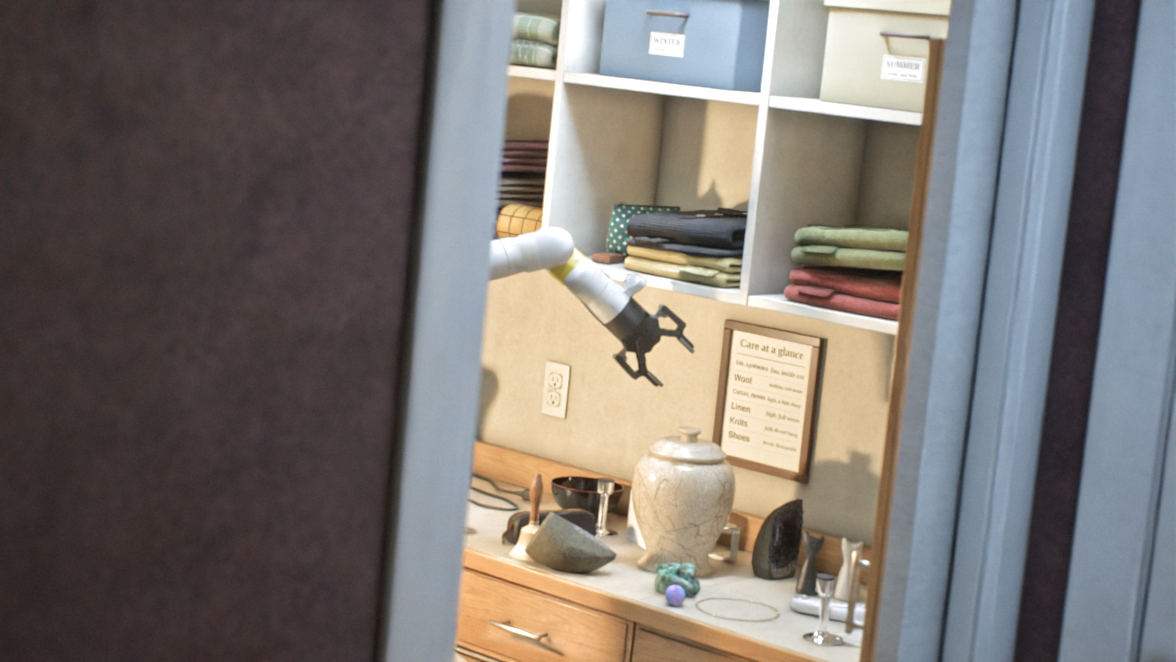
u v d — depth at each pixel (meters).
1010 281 2.587
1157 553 2.561
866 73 3.948
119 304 1.657
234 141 1.713
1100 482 2.592
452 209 1.877
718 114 4.538
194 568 1.749
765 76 4.063
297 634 1.841
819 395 4.393
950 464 2.627
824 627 3.857
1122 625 2.584
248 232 1.737
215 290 1.722
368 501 1.877
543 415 4.882
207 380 1.730
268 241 1.753
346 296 1.823
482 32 1.871
